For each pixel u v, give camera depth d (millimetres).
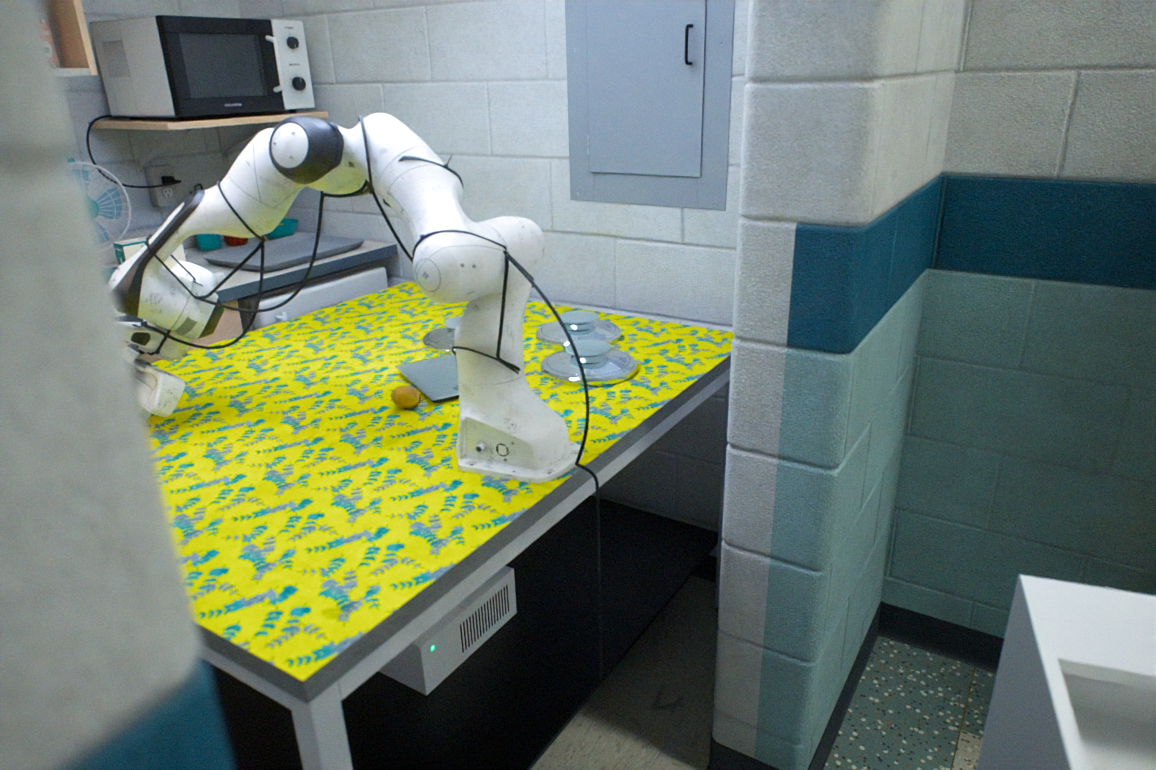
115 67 2187
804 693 1483
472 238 1166
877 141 1123
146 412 1458
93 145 2295
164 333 1445
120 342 273
